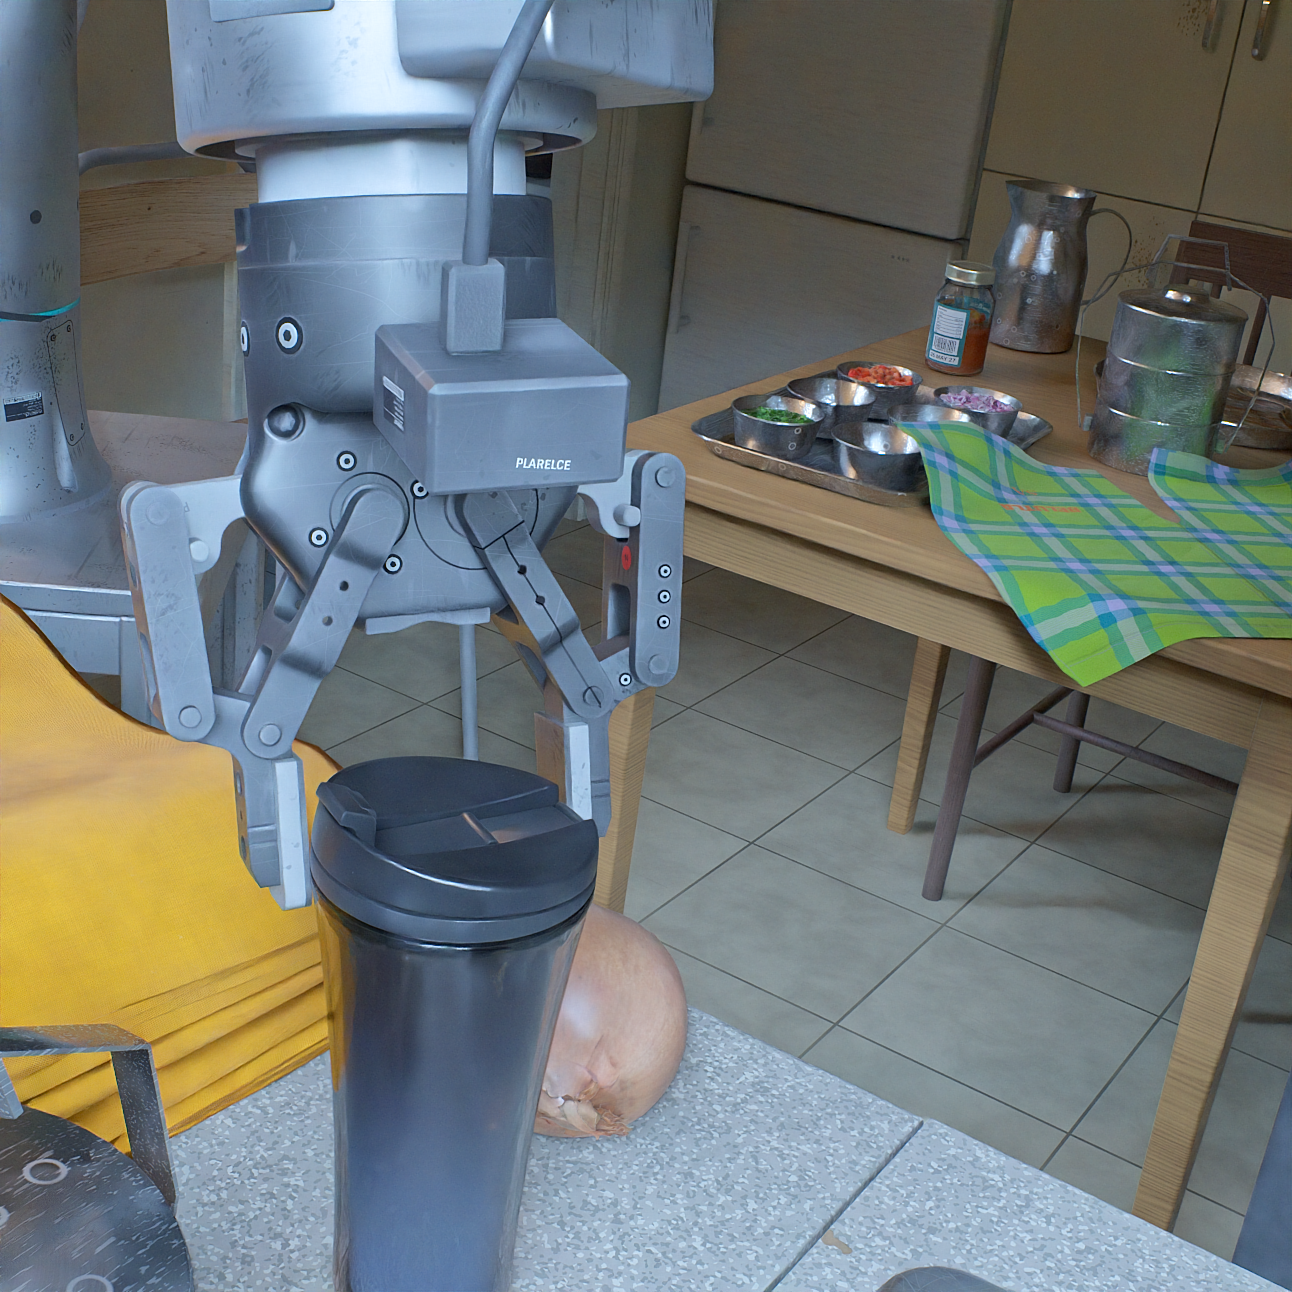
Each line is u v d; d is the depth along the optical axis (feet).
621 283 11.772
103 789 1.924
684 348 12.177
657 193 11.790
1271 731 4.827
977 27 10.454
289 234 1.337
